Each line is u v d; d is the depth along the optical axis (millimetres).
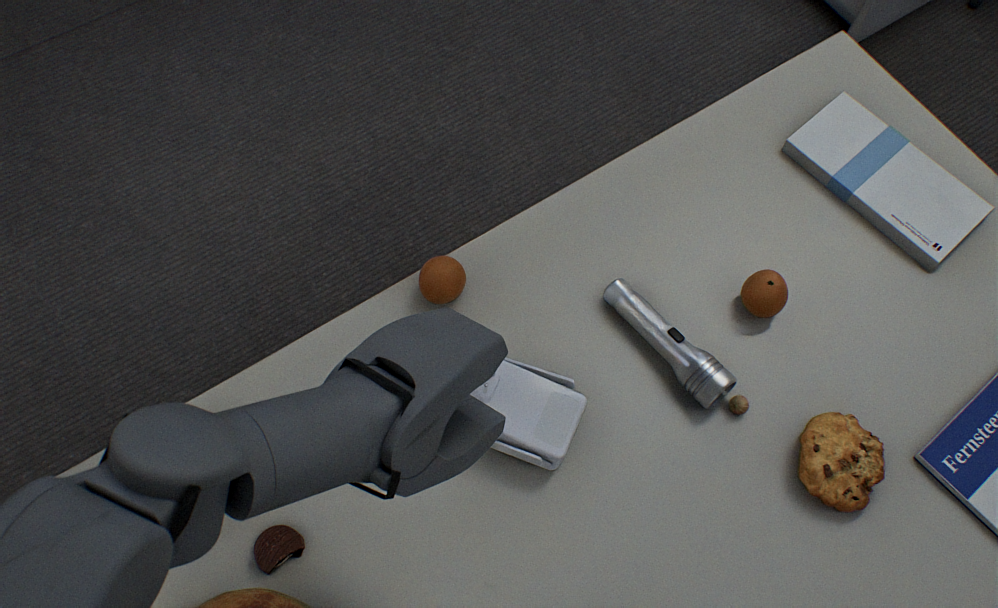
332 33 2056
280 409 526
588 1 2138
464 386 586
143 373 1686
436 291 914
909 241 996
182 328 1729
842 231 1018
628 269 983
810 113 1088
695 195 1029
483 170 1919
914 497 890
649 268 985
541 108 1996
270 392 902
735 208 1024
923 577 857
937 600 849
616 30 2104
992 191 1052
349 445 542
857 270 998
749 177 1043
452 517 859
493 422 643
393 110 1973
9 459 1605
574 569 844
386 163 1913
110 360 1694
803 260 999
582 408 865
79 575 397
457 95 2000
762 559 857
